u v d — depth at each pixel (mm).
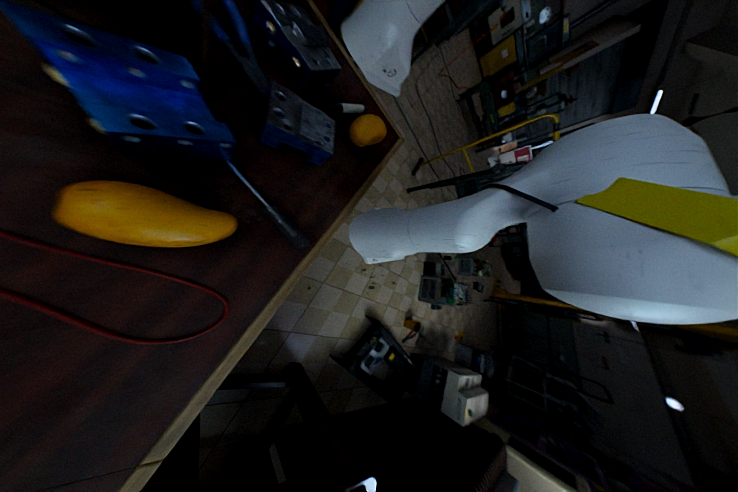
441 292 1425
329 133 282
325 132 276
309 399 550
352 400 950
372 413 978
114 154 167
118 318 162
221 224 183
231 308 220
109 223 130
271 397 681
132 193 138
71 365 145
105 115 129
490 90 2520
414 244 275
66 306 145
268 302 250
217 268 213
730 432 3576
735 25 2846
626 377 3203
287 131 233
